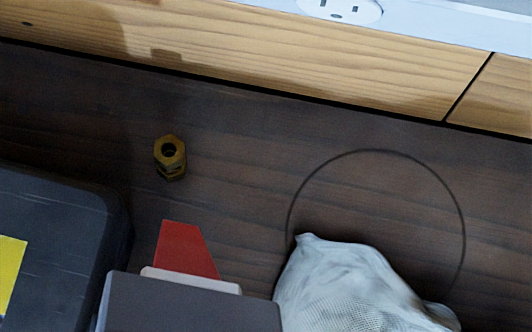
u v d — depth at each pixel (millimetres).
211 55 673
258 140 711
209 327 381
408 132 716
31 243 592
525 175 713
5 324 584
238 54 662
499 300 697
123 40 676
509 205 709
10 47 716
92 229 595
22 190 597
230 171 706
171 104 713
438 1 460
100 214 597
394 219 704
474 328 693
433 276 698
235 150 709
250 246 698
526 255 703
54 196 597
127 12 627
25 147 704
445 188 710
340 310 686
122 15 634
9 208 595
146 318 376
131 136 708
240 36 631
